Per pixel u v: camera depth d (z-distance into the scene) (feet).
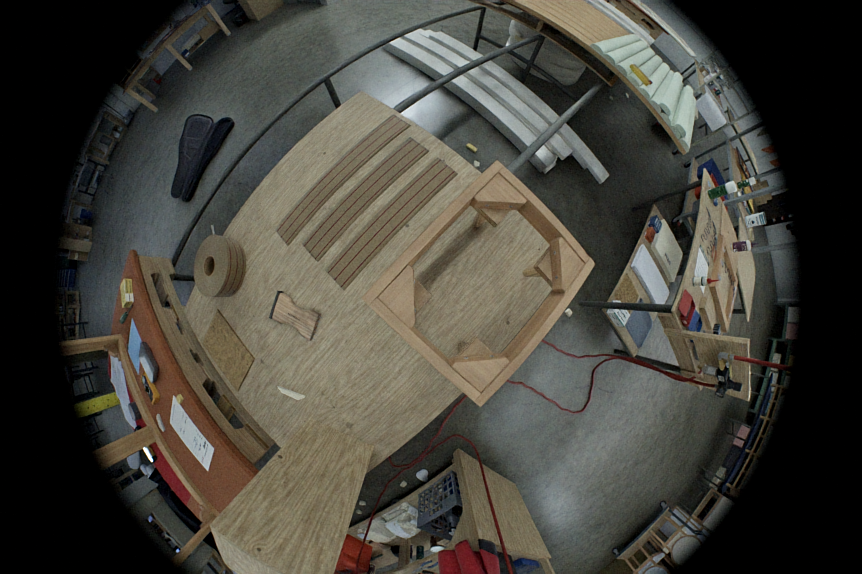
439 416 4.338
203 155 4.428
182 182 4.157
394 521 3.187
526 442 4.327
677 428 4.341
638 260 3.580
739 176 2.045
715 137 5.038
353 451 1.737
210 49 4.812
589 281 4.478
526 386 4.328
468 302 2.007
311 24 4.776
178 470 1.298
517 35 3.732
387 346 1.985
